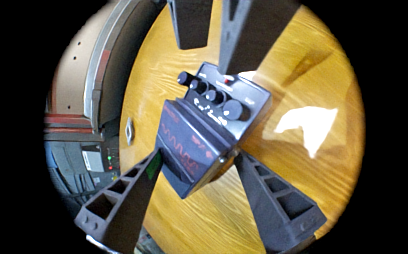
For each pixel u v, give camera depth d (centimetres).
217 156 6.0
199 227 15.0
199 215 14.8
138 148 27.4
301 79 6.7
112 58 35.2
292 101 7.6
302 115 7.1
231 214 11.4
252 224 9.6
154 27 25.1
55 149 44.7
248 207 10.1
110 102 49.8
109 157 87.8
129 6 20.2
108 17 19.7
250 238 9.4
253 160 7.6
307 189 6.4
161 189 21.1
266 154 9.3
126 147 36.8
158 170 9.0
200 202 14.5
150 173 7.2
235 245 10.7
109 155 87.9
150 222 32.7
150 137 22.1
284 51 7.2
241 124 7.0
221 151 6.0
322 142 5.9
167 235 24.5
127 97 34.9
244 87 6.7
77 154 80.5
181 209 17.5
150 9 31.0
